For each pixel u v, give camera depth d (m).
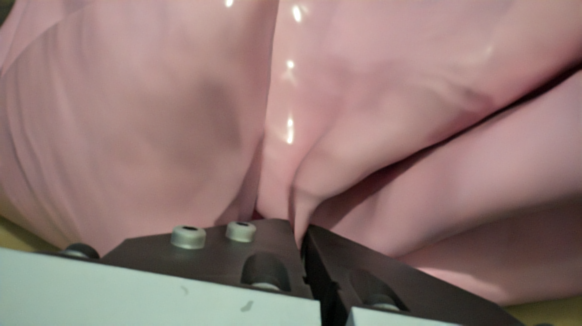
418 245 0.110
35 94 0.099
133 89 0.084
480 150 0.100
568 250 0.146
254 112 0.096
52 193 0.101
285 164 0.132
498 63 0.099
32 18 0.104
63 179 0.096
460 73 0.101
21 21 0.113
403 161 0.118
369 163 0.105
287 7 0.148
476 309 0.074
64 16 0.095
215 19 0.079
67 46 0.092
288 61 0.142
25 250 0.158
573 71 0.122
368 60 0.132
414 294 0.075
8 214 0.132
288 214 0.128
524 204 0.096
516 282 0.139
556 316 0.159
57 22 0.096
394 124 0.103
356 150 0.105
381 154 0.104
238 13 0.079
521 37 0.098
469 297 0.080
